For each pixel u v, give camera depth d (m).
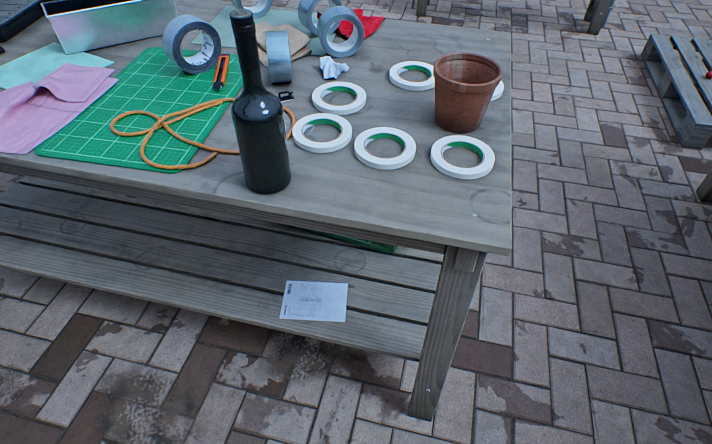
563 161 2.132
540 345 1.465
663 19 3.305
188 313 1.538
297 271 1.355
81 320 1.516
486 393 1.354
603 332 1.499
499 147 0.889
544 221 1.856
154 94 1.009
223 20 1.293
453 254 0.789
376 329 1.220
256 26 1.206
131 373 1.386
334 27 1.227
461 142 0.882
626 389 1.365
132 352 1.437
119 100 0.990
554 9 3.417
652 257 1.727
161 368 1.404
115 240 1.434
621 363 1.427
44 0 1.295
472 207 0.770
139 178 0.815
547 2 3.512
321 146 0.865
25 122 0.931
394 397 1.343
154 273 1.345
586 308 1.564
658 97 2.544
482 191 0.799
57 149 0.867
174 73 1.075
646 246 1.765
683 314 1.551
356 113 0.969
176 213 1.539
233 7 1.360
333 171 0.833
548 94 2.556
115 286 1.311
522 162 2.124
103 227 1.473
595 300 1.587
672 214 1.892
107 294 1.589
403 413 1.310
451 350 1.004
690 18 3.326
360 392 1.356
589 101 2.507
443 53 1.168
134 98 0.996
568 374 1.398
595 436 1.272
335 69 1.087
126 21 1.157
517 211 1.895
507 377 1.389
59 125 0.921
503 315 1.542
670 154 2.182
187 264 1.370
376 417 1.303
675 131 2.296
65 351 1.437
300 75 1.081
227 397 1.338
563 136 2.273
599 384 1.375
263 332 1.490
